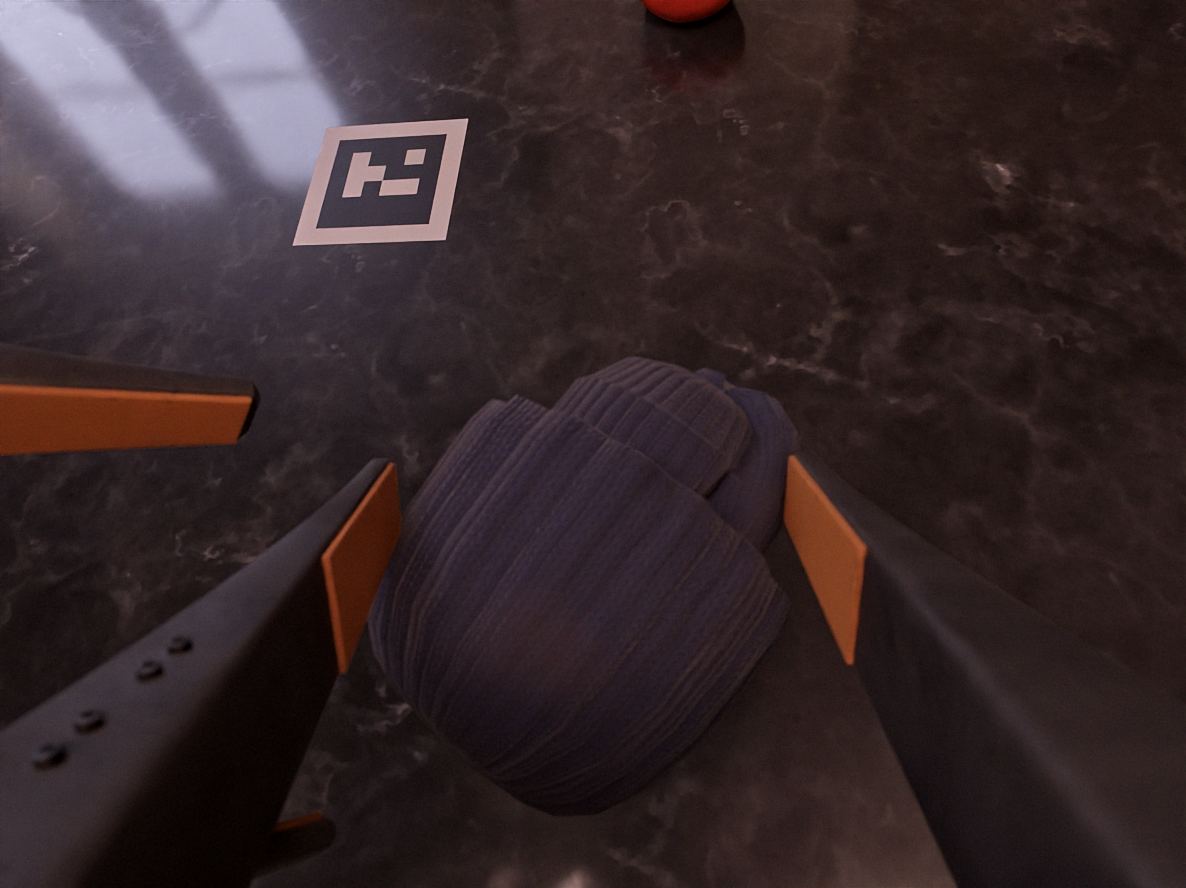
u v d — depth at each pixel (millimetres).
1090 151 359
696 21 432
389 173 417
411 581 156
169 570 339
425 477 339
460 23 460
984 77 386
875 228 359
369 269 392
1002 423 312
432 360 364
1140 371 313
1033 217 349
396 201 408
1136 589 280
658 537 148
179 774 80
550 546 147
